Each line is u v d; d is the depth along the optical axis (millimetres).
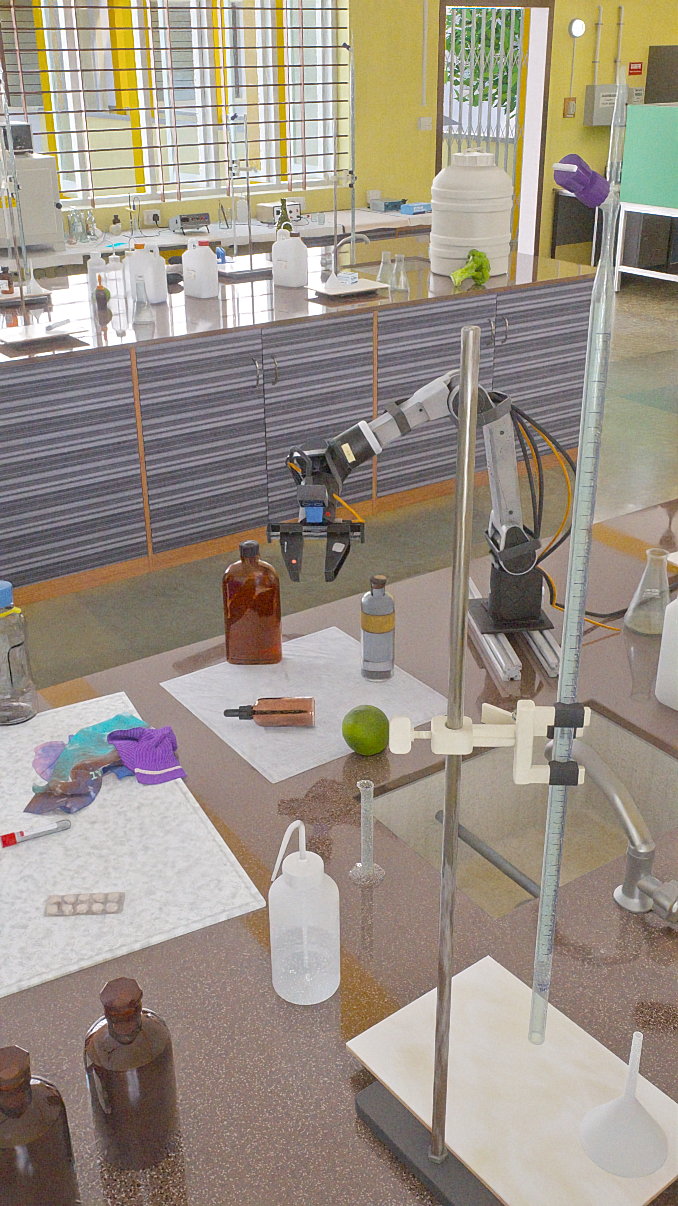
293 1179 1053
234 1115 1117
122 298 4752
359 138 8300
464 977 1239
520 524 1916
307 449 1830
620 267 9213
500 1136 1058
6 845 1480
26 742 1713
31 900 1395
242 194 8000
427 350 4836
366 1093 1112
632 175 8864
